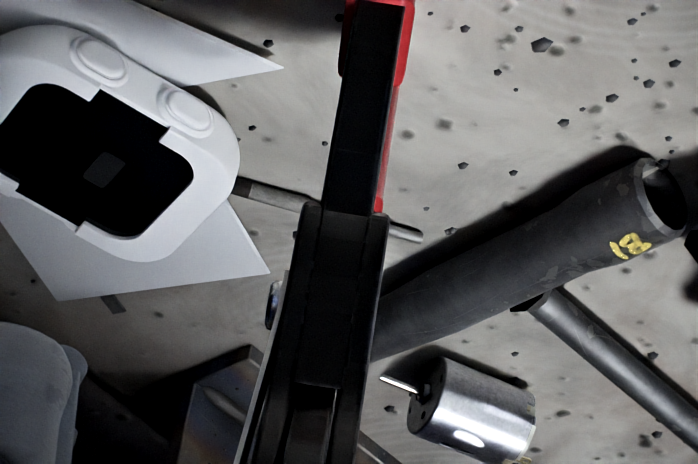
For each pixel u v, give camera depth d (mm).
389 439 562
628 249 450
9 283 526
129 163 451
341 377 279
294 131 464
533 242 463
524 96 444
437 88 446
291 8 432
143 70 443
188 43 438
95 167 455
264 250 501
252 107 459
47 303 531
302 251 294
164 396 549
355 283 291
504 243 470
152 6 437
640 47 428
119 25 437
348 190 303
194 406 537
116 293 514
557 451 557
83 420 575
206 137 444
